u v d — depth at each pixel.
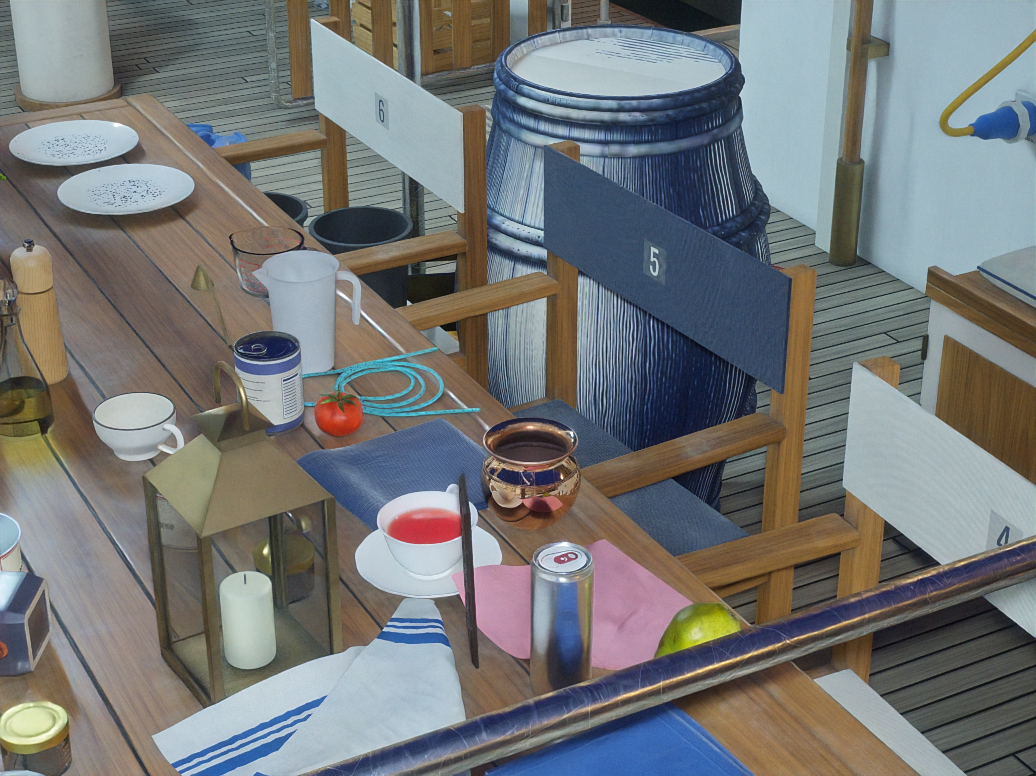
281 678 1.771
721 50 3.151
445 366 2.389
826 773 1.692
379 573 1.956
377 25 5.354
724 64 3.124
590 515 2.074
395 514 1.977
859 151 4.378
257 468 1.699
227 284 2.608
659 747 1.701
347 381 2.347
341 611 1.915
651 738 1.712
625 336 3.034
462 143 2.893
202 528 1.665
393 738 1.732
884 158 4.375
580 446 2.792
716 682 1.104
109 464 2.175
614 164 2.970
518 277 2.833
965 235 4.183
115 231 2.771
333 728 1.745
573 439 2.024
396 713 1.764
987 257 4.134
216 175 2.963
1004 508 1.950
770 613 2.574
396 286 3.059
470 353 3.062
